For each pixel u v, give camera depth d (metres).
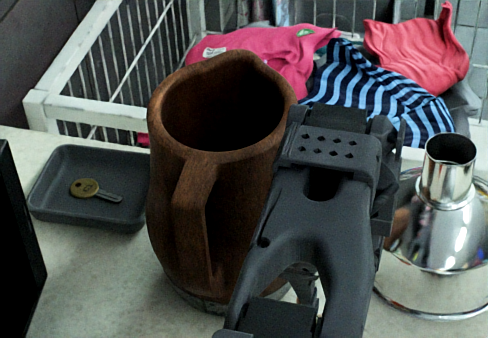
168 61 1.434
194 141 0.705
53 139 0.877
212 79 0.666
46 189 0.812
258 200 0.623
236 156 0.594
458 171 0.647
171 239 0.657
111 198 0.803
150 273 0.746
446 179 0.653
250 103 0.685
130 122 0.904
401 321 0.699
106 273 0.748
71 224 0.782
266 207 0.438
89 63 1.133
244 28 1.294
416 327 0.694
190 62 1.217
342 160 0.447
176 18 1.439
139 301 0.724
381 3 2.286
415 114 1.034
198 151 0.598
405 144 1.006
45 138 0.878
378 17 2.317
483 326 0.692
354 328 0.383
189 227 0.580
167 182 0.628
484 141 1.383
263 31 1.225
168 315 0.713
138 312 0.716
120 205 0.800
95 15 1.037
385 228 0.508
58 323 0.711
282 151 0.452
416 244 0.670
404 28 1.216
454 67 1.145
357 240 0.419
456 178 0.652
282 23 1.556
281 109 0.644
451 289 0.678
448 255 0.664
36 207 0.795
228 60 0.665
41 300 0.729
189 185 0.578
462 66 1.144
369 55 1.198
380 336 0.690
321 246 0.419
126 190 0.814
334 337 0.381
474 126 1.410
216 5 1.651
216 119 0.697
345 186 0.446
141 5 1.278
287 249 0.427
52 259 0.762
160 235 0.665
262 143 0.600
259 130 0.696
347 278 0.403
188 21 1.391
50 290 0.737
